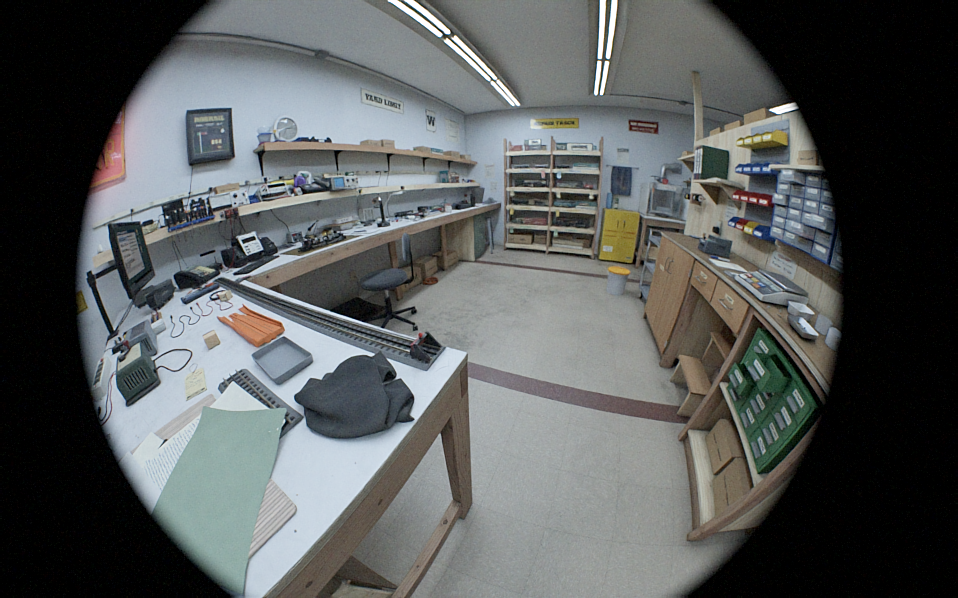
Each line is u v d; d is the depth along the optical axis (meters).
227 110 1.103
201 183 1.154
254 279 1.127
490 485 0.957
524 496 0.891
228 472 0.219
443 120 3.770
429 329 2.242
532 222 4.353
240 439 0.276
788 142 0.499
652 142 3.138
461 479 0.643
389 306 2.231
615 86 2.412
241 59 1.040
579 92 2.862
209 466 0.216
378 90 2.418
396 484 0.320
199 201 1.071
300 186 1.745
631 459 0.956
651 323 1.872
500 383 1.583
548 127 3.829
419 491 0.937
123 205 0.658
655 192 3.313
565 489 0.892
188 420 0.279
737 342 0.697
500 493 0.917
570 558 0.596
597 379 1.526
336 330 0.587
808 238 0.438
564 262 3.914
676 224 2.990
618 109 3.169
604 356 1.737
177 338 0.532
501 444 1.163
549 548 0.655
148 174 0.774
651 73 1.793
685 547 0.454
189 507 0.143
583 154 3.434
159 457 0.185
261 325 0.596
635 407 1.255
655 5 0.747
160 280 0.996
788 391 0.345
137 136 0.602
